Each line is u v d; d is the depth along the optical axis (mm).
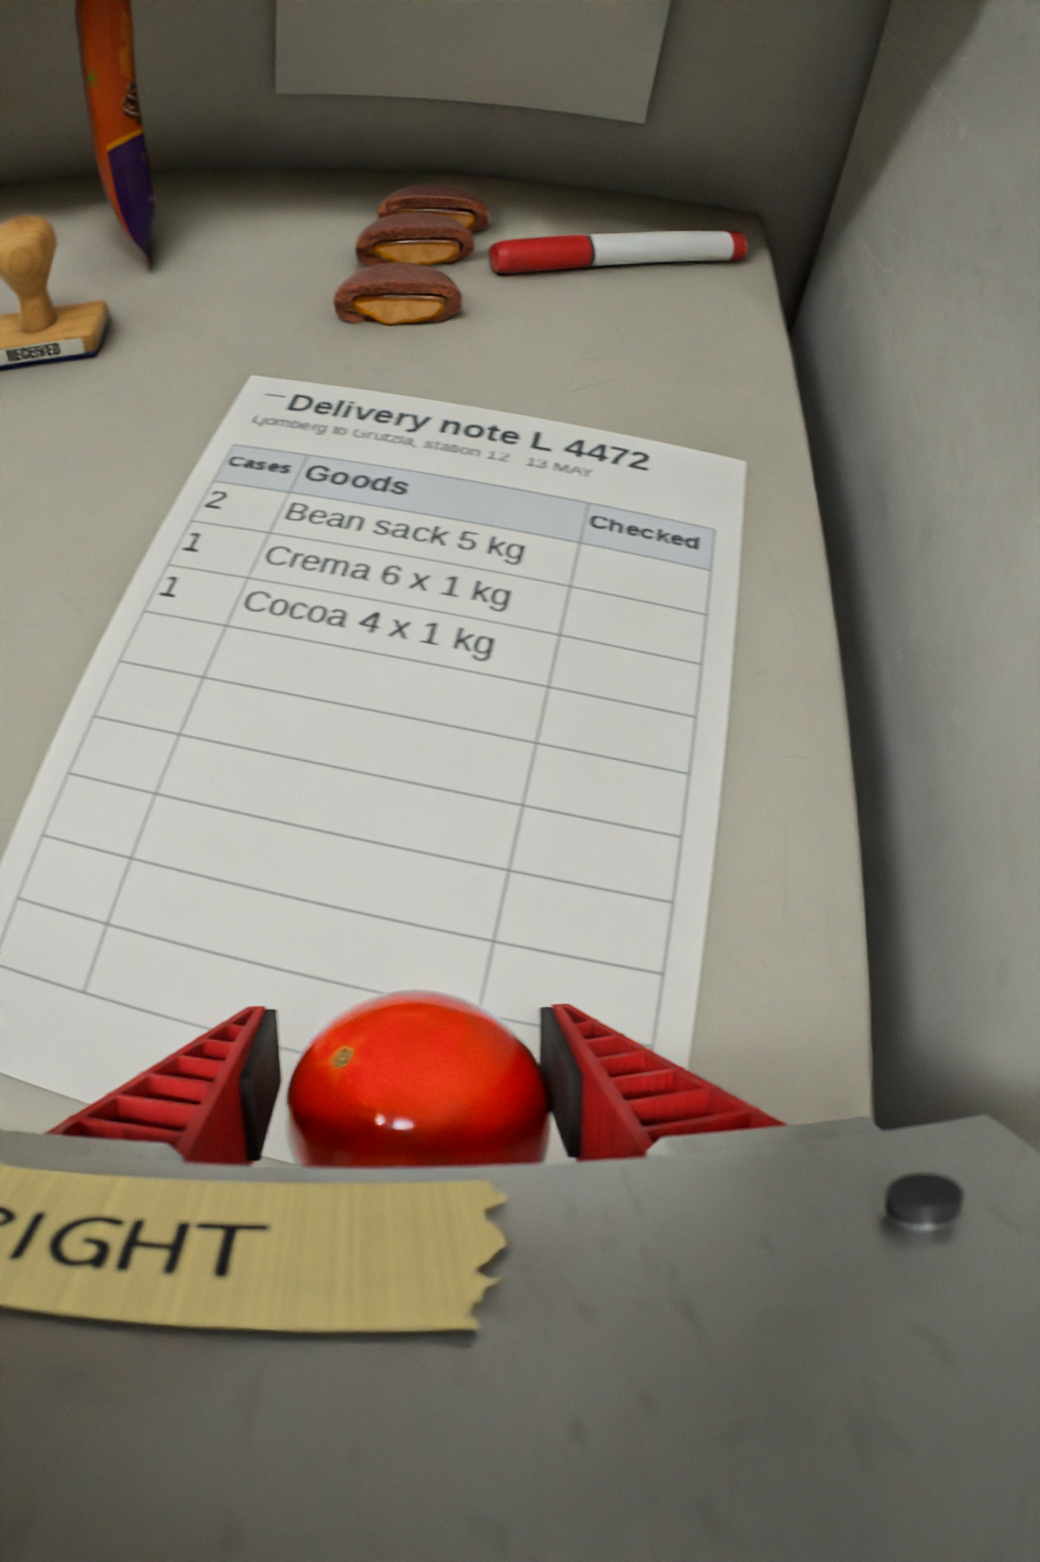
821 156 494
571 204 510
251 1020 156
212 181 504
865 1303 56
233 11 423
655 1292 60
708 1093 124
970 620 315
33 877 281
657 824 312
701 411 418
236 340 418
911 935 337
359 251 449
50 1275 55
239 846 294
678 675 342
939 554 343
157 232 469
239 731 314
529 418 403
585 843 306
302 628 336
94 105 355
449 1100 143
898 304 390
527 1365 51
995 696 293
